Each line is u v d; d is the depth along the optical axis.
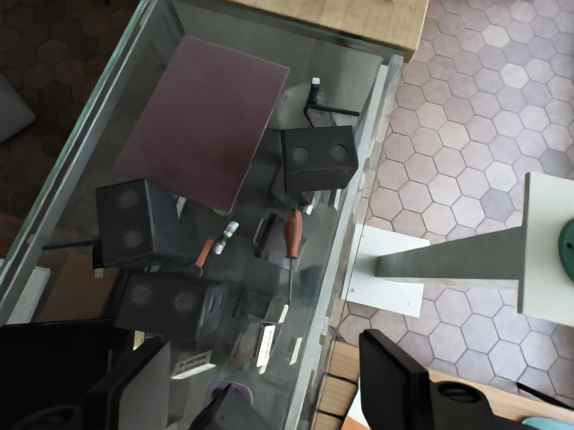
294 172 0.380
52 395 0.368
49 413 0.066
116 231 0.352
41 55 1.587
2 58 1.575
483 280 0.611
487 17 1.756
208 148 0.481
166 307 0.335
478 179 1.514
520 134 1.582
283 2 0.561
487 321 1.354
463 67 1.667
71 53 1.597
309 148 0.386
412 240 1.416
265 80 0.514
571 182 0.456
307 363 0.428
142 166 0.470
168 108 0.495
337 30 0.555
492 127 1.586
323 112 0.640
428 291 1.376
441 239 1.435
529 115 1.611
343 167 0.382
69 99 1.534
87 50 1.605
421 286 1.367
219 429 0.309
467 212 1.471
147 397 0.087
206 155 0.478
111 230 0.352
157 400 0.095
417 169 1.514
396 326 1.335
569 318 0.409
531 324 1.358
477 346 1.328
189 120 0.491
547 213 0.443
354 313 1.341
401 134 1.558
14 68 1.564
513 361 1.319
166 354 0.103
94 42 1.618
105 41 1.622
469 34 1.721
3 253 0.639
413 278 0.953
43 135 1.484
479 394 0.071
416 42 0.551
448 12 1.754
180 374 0.383
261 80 0.514
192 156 0.477
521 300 0.415
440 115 1.591
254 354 0.410
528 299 0.413
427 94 1.618
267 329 0.405
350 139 0.391
